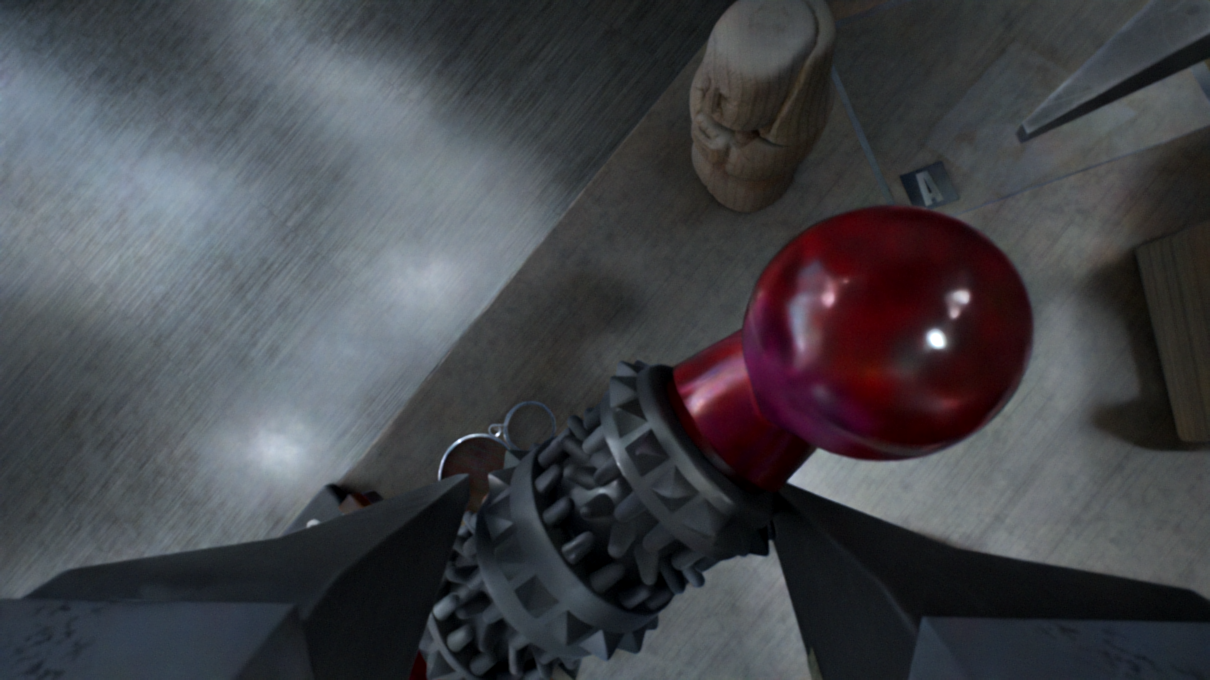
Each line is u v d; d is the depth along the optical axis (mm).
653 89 1242
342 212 1297
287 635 56
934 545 75
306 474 1229
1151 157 250
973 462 243
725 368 90
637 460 86
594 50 1271
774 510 98
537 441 267
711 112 196
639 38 1261
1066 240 250
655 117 280
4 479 1317
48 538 1285
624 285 271
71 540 1277
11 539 1296
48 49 1457
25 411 1333
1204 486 231
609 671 250
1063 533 236
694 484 86
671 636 249
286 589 63
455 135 1286
